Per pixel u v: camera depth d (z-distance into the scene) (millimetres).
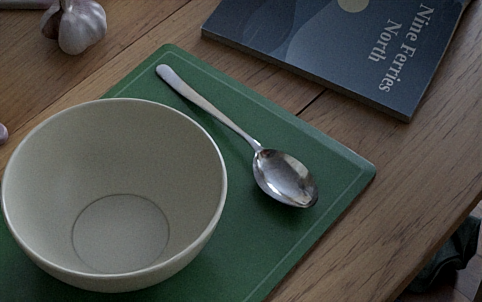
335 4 766
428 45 727
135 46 795
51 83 785
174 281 655
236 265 654
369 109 721
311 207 671
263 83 751
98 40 805
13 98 782
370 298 630
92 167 690
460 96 715
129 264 659
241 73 761
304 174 677
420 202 666
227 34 774
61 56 801
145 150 681
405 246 648
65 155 683
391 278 636
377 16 750
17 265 682
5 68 803
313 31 760
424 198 667
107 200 692
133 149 684
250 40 767
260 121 722
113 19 818
